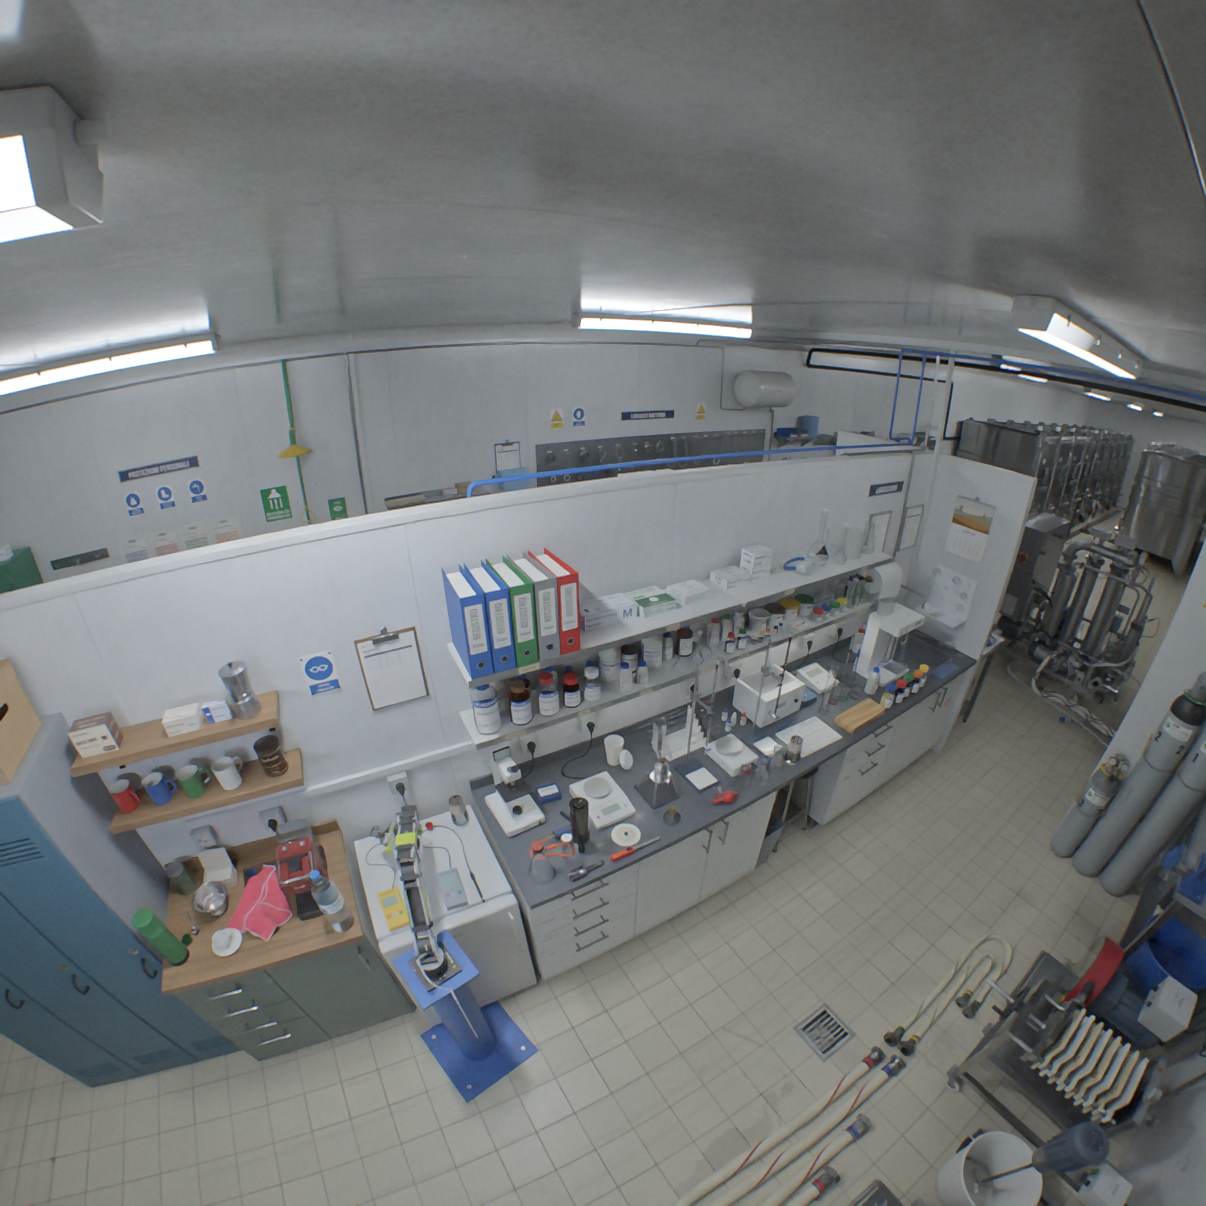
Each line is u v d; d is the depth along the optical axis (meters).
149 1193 1.033
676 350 4.868
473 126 0.432
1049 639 4.370
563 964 2.164
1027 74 0.240
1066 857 2.659
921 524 3.438
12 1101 1.115
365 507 3.986
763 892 2.714
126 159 0.328
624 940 2.346
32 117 0.189
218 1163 1.223
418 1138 1.501
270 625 1.587
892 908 2.539
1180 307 0.729
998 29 0.203
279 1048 1.634
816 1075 1.768
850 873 2.788
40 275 0.568
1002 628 4.979
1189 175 0.286
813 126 0.412
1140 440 10.921
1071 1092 1.157
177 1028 1.438
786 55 0.290
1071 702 4.111
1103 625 4.030
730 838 2.409
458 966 1.532
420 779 2.146
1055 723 3.901
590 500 2.046
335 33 0.238
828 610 2.838
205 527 3.375
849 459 2.756
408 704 1.981
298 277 1.142
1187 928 1.711
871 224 0.737
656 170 0.585
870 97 0.334
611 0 0.236
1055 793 3.175
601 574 2.214
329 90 0.315
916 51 0.252
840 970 2.237
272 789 1.594
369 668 1.829
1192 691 1.950
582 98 0.384
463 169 0.558
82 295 0.778
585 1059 1.885
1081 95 0.241
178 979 1.274
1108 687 3.937
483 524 1.860
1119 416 11.267
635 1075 1.820
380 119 0.388
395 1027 1.943
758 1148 1.476
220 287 1.071
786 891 2.711
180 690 1.484
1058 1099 1.230
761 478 2.468
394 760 2.043
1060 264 0.713
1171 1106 1.122
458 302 2.169
